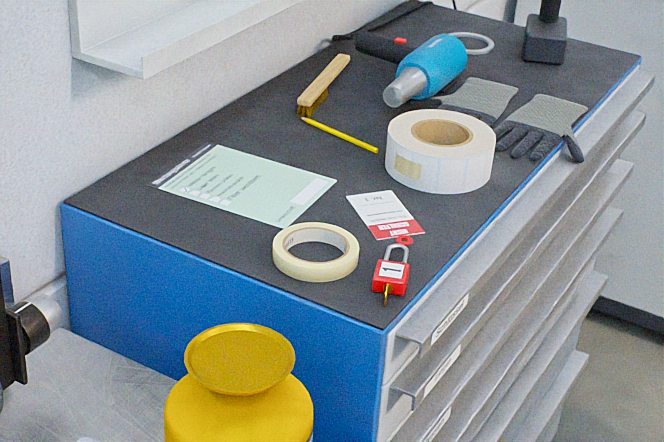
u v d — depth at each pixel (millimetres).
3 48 1188
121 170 1424
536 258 1518
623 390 2649
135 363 1235
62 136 1323
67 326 1457
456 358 1439
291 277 1230
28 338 1112
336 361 1211
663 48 2449
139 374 1219
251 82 1680
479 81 1733
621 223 2701
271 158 1479
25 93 1241
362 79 1733
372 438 1237
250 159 1470
